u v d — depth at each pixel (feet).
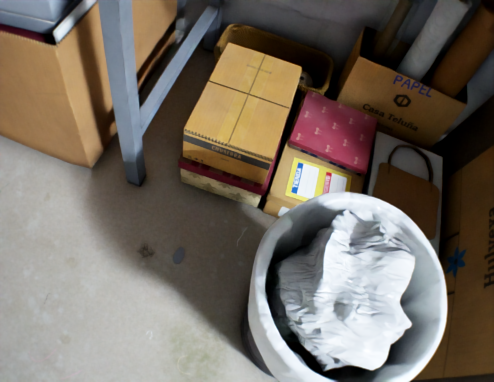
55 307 2.517
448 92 2.964
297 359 1.540
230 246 2.947
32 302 2.499
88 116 2.601
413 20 3.013
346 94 3.266
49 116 2.504
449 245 2.879
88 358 2.403
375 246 1.590
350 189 2.955
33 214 2.796
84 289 2.616
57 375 2.307
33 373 2.278
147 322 2.591
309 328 1.507
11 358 2.291
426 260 1.878
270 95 2.802
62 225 2.801
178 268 2.806
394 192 2.978
